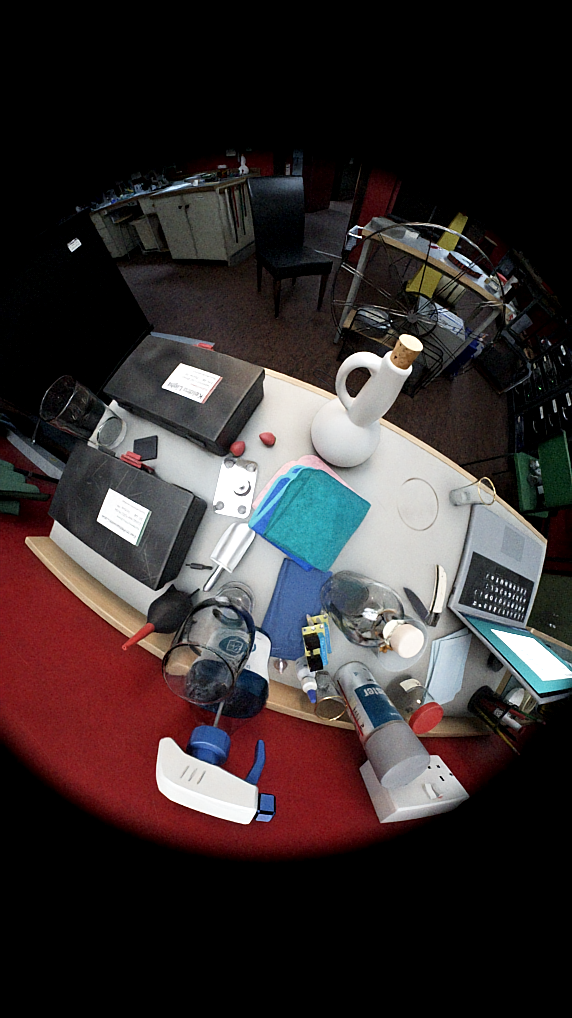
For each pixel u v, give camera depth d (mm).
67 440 1335
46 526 388
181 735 151
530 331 1262
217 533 337
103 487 275
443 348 889
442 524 331
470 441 1285
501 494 1227
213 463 351
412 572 323
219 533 337
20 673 103
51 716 91
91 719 115
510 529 310
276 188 601
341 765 161
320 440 296
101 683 161
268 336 1411
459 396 1337
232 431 318
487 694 250
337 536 305
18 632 139
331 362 1370
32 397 673
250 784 75
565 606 564
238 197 919
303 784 128
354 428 257
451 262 498
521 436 1126
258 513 320
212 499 344
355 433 260
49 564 274
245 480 321
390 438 353
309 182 1314
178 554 293
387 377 164
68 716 102
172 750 89
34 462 745
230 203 932
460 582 302
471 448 1277
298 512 307
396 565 325
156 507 270
